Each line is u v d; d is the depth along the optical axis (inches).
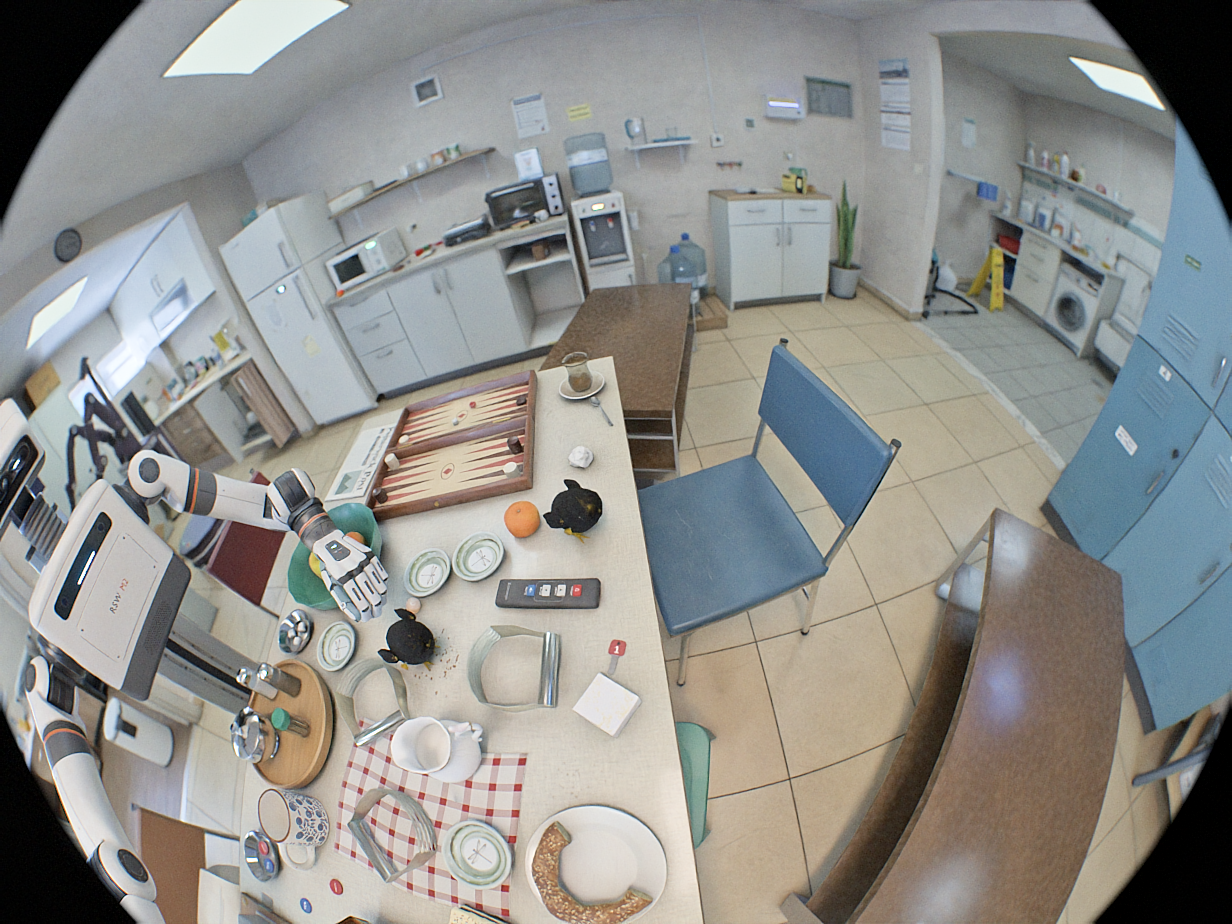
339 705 17.00
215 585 65.11
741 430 71.70
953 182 82.18
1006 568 26.03
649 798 13.97
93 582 7.84
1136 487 20.92
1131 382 20.21
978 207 86.72
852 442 25.00
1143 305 38.01
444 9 38.11
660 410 51.89
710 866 26.55
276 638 22.22
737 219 86.26
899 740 30.87
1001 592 24.73
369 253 79.74
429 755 15.46
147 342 76.14
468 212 91.40
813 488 59.48
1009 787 12.92
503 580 23.23
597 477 28.94
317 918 7.35
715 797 32.46
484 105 70.53
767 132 80.08
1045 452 50.96
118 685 7.46
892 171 73.73
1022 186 74.11
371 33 35.71
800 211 84.16
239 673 15.56
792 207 83.48
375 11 28.56
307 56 31.29
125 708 24.84
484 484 28.65
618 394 35.73
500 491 28.94
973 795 14.20
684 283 82.57
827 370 80.56
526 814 13.88
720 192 88.43
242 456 96.48
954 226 94.34
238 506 21.67
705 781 22.45
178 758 30.84
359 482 33.48
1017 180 73.50
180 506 17.29
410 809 12.95
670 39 61.11
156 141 18.99
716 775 34.26
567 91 70.91
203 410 79.71
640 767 15.14
